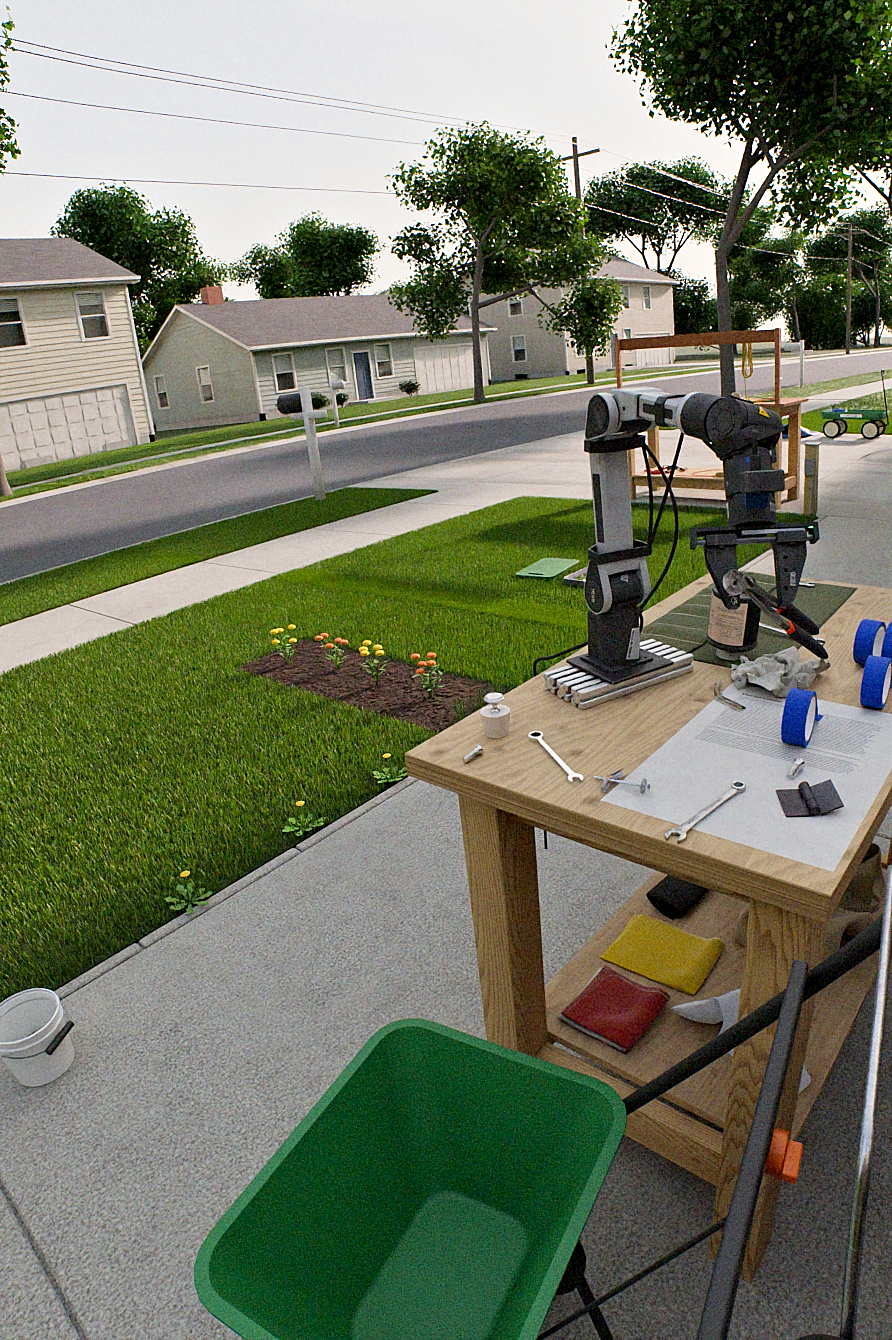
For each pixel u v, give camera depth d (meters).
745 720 1.139
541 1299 0.694
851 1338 0.350
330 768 2.967
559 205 23.513
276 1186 0.847
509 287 27.312
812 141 13.256
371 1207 0.945
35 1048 1.603
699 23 12.161
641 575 1.245
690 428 0.962
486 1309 0.876
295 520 7.991
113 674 4.165
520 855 1.216
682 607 1.610
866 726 1.078
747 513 0.876
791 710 1.020
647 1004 1.399
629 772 1.041
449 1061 1.026
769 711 1.157
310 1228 0.867
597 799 0.988
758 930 0.900
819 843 0.845
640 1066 1.307
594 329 27.276
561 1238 0.752
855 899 1.569
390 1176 0.983
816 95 13.123
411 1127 1.029
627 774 1.037
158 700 3.764
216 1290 0.729
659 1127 1.222
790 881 0.793
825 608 1.544
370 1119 0.981
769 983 0.915
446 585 5.058
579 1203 0.783
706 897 1.706
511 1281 0.903
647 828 0.917
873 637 1.226
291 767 2.962
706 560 0.916
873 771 0.967
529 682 1.356
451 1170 1.029
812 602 1.587
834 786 0.947
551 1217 0.920
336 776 2.861
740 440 0.875
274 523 7.983
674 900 1.663
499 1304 0.879
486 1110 1.000
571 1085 0.938
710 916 1.647
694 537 0.899
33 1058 1.608
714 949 1.530
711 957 1.514
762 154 14.540
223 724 3.393
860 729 1.072
